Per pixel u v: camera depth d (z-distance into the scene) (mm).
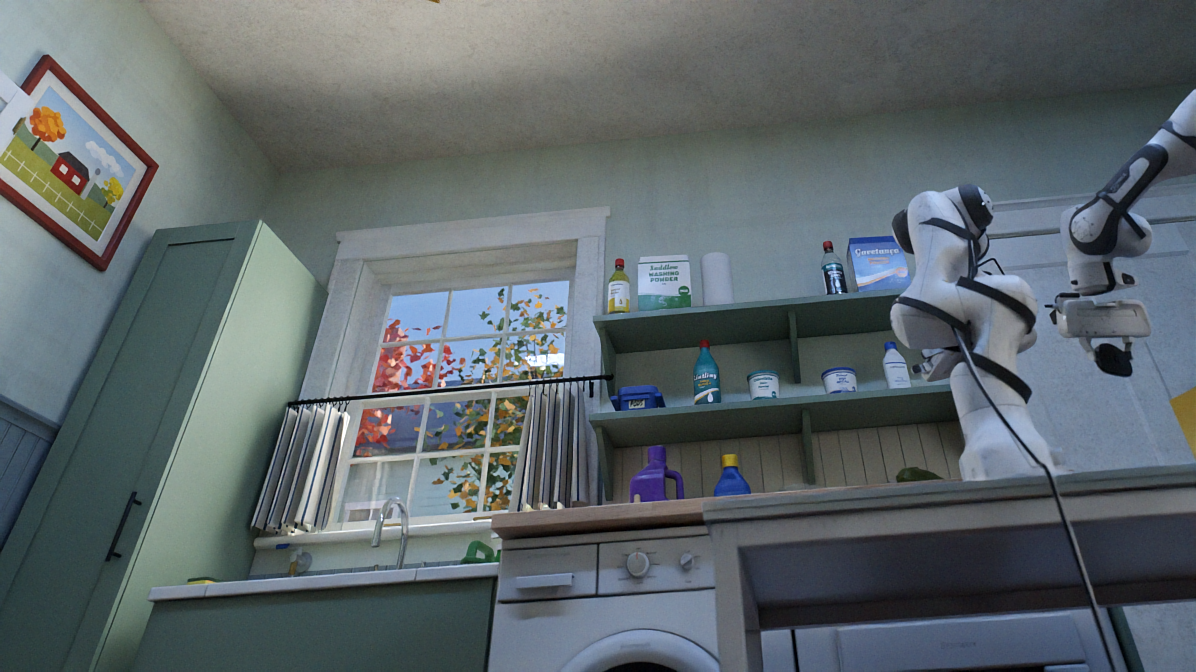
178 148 3063
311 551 2603
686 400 2804
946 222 1568
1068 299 1672
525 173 3569
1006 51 3319
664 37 3180
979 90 3494
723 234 3245
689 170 3482
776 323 2814
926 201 1638
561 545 1914
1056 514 1089
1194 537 1323
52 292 2442
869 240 2890
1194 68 3445
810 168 3420
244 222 2817
